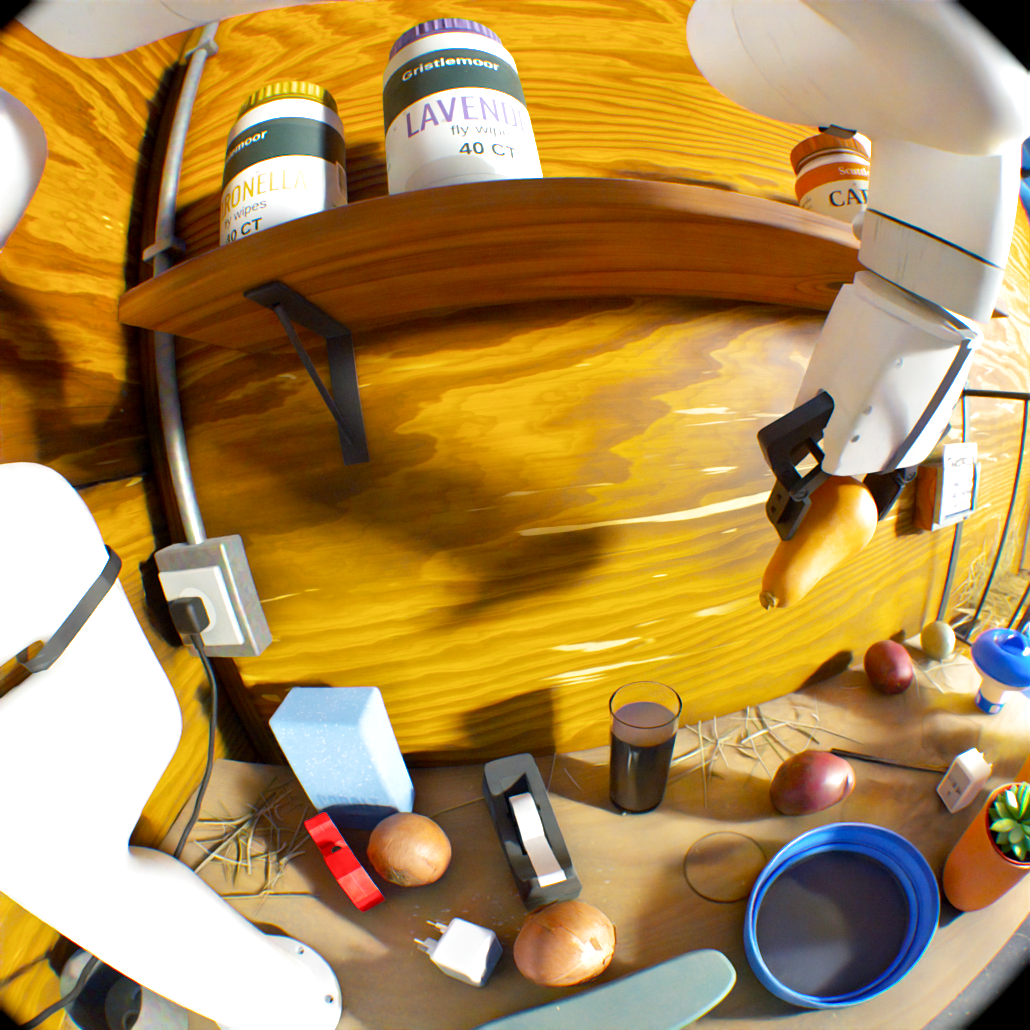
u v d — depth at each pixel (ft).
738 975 0.433
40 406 0.761
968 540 1.303
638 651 1.315
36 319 0.675
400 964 0.622
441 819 1.156
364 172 0.916
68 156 0.518
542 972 0.500
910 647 1.352
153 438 1.359
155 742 0.476
